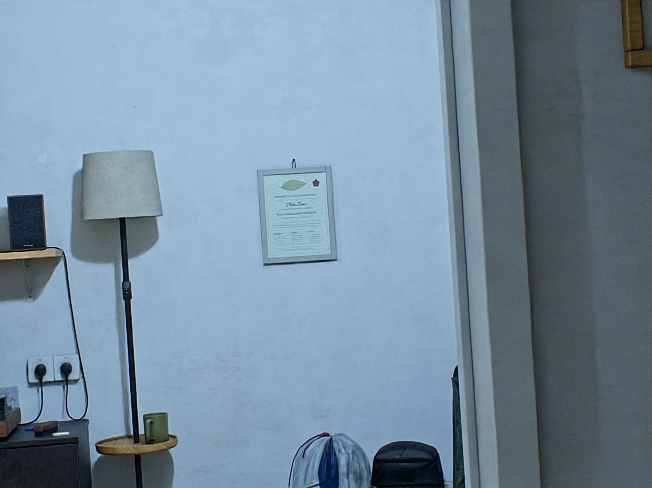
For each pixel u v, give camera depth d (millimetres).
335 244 4459
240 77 4443
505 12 1402
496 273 1401
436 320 4513
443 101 1499
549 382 1427
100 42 4395
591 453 1432
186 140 4424
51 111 4378
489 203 1400
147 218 4411
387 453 4291
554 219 1428
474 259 1443
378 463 4291
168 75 4418
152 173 4215
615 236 1435
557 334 1428
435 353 4512
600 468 1433
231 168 4440
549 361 1427
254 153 4448
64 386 4383
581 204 1431
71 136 4385
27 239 4174
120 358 4402
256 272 4449
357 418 4484
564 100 1429
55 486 3958
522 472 1403
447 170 1501
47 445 4361
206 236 4431
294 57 4462
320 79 4471
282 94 4458
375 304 4491
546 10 1427
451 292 4518
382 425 4493
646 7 1429
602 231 1433
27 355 4370
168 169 4418
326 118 4473
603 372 1433
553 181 1427
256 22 4449
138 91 4408
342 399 4479
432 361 4511
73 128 4386
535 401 1405
